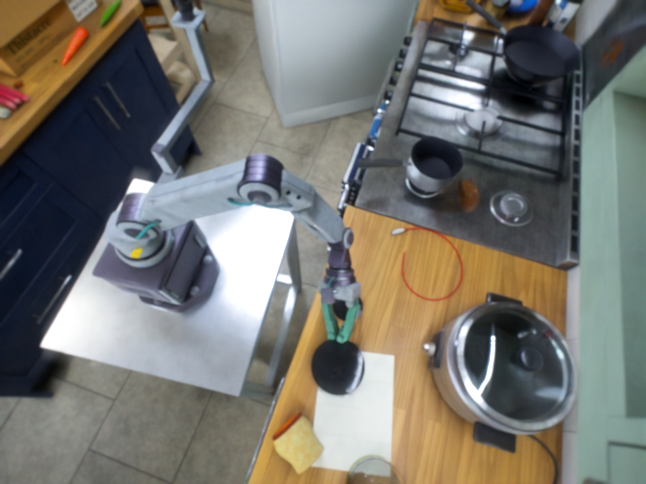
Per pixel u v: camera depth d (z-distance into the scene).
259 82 2.437
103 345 0.913
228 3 2.734
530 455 0.731
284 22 1.647
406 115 1.136
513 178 1.042
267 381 1.483
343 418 0.749
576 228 0.918
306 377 0.781
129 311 0.953
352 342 0.818
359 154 1.210
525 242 0.952
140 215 0.645
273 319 1.736
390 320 0.843
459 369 0.647
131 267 0.782
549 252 0.941
